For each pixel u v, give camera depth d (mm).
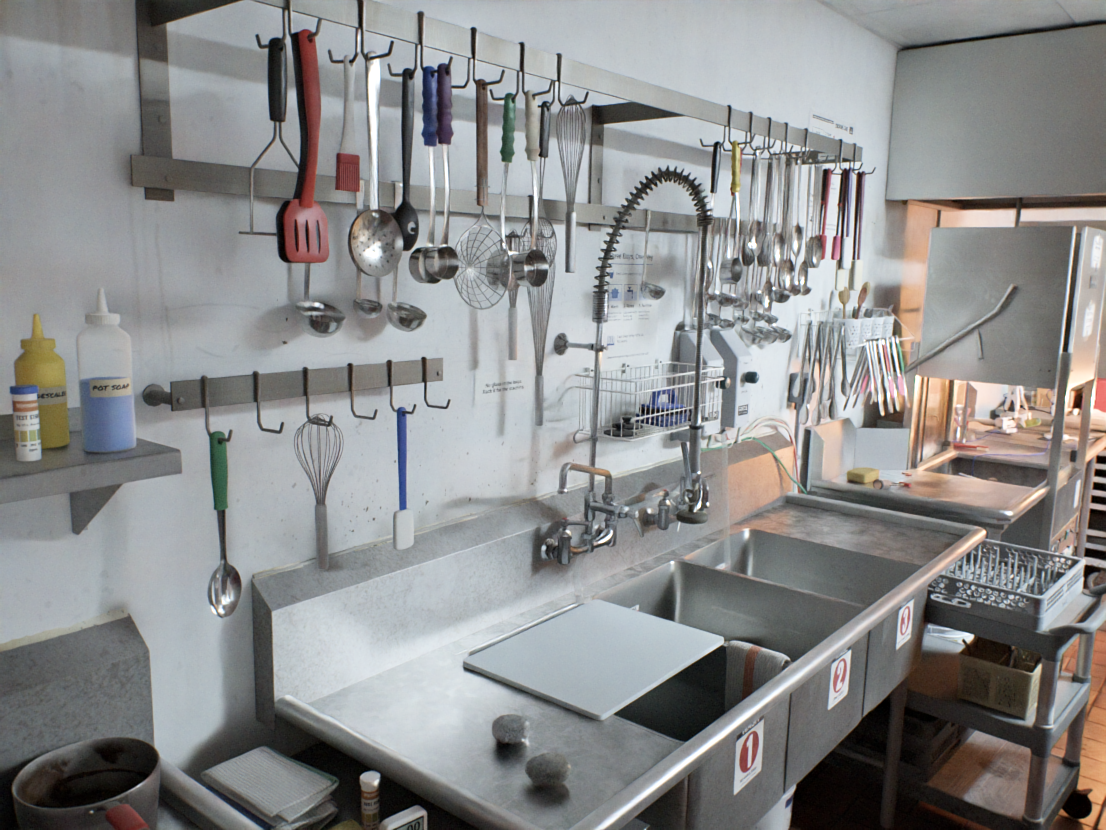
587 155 2416
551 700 1851
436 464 2123
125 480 1296
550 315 2378
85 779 1462
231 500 1717
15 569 1435
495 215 2124
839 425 3896
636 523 2320
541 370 2247
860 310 3648
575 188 1870
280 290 1744
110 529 1545
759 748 1909
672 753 1605
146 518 1592
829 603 2468
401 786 1692
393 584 1968
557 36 2268
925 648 3174
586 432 2563
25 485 1193
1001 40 3725
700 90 2806
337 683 1880
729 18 2886
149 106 1501
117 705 1518
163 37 1505
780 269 2701
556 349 2404
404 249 1650
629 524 2663
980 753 3048
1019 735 2642
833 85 3538
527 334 2317
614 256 2560
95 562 1532
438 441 2119
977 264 3820
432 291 2047
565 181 1879
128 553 1574
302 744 1918
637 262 2650
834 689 2215
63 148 1415
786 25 3184
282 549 1819
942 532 3123
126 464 1294
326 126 1779
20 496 1190
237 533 1736
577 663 2004
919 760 2858
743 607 2639
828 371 3840
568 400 2481
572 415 2503
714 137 2903
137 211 1515
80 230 1449
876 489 3559
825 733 2205
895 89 4012
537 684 1900
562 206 2306
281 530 1812
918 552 2894
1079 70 3564
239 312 1682
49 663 1450
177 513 1636
